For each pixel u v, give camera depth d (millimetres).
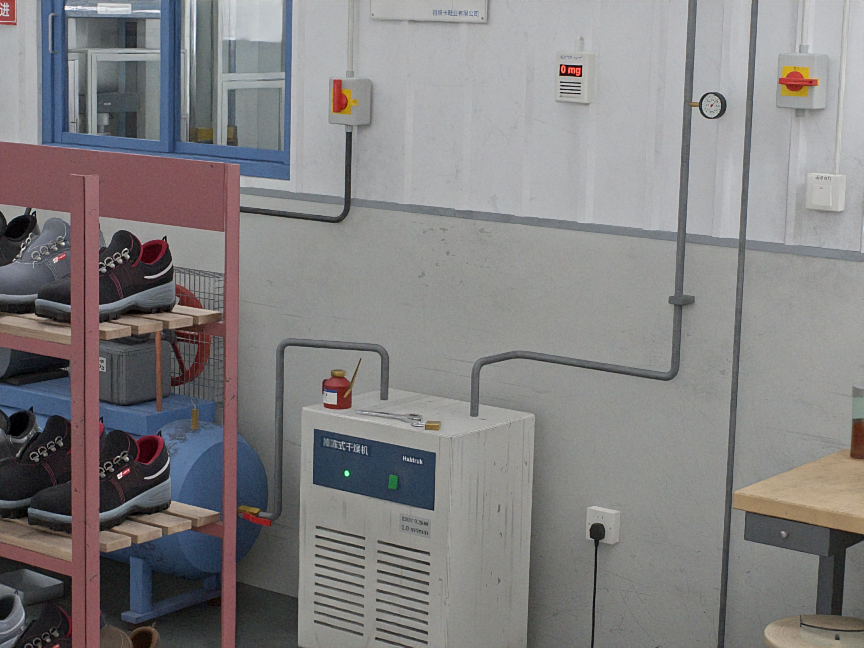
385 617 5002
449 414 5051
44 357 5844
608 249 5017
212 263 5878
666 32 4858
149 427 5439
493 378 5288
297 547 5801
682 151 4788
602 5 4964
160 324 3255
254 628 5532
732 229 4812
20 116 6329
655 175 4913
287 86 5662
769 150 4726
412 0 5302
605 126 5001
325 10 5519
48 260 3343
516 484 5059
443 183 5337
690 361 4908
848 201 4616
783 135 4699
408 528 4921
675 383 4942
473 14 5184
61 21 6226
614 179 5003
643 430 5016
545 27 5077
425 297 5398
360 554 5029
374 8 5385
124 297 3273
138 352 5539
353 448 4997
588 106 5004
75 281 3071
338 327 5604
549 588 5256
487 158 5238
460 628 4931
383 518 4968
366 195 5507
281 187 5698
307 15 5562
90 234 3057
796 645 3968
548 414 5192
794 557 4793
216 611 5675
